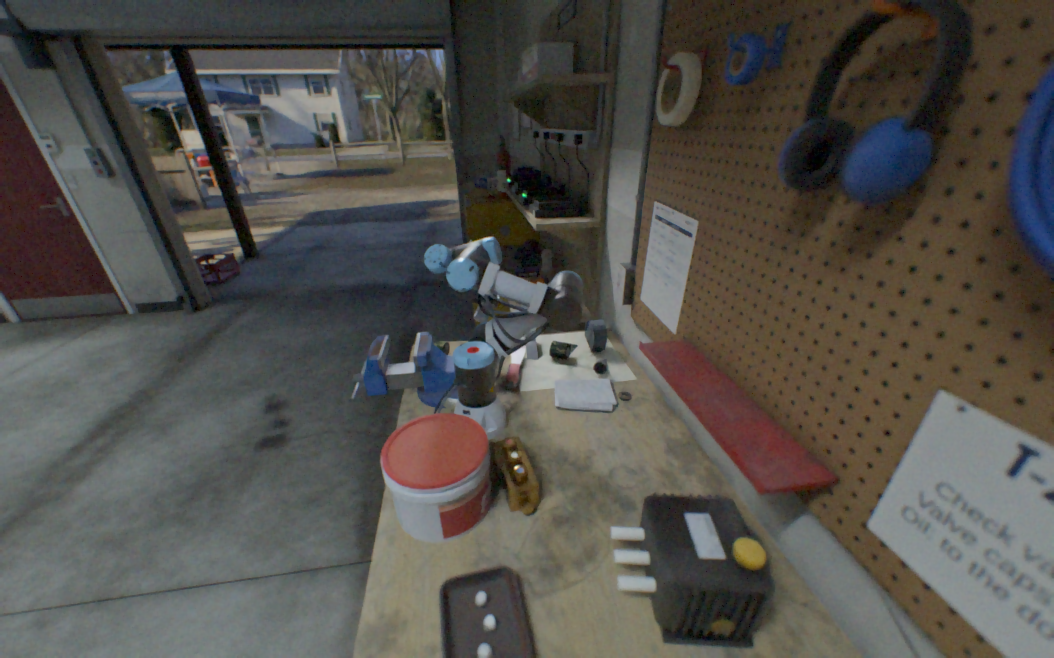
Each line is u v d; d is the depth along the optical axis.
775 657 0.543
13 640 1.401
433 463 0.679
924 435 0.422
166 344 3.328
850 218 0.481
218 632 1.408
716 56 0.695
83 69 2.948
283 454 2.172
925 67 0.392
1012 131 0.335
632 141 1.110
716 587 0.512
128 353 3.207
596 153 1.346
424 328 3.483
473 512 0.706
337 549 1.676
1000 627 0.372
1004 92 0.337
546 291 0.804
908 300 0.426
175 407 2.564
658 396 1.061
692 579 0.518
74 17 2.613
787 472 0.541
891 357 0.449
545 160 2.133
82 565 1.639
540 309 0.809
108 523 1.812
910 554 0.447
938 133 0.386
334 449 2.197
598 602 0.610
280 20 2.771
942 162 0.385
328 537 1.726
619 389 1.092
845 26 0.466
